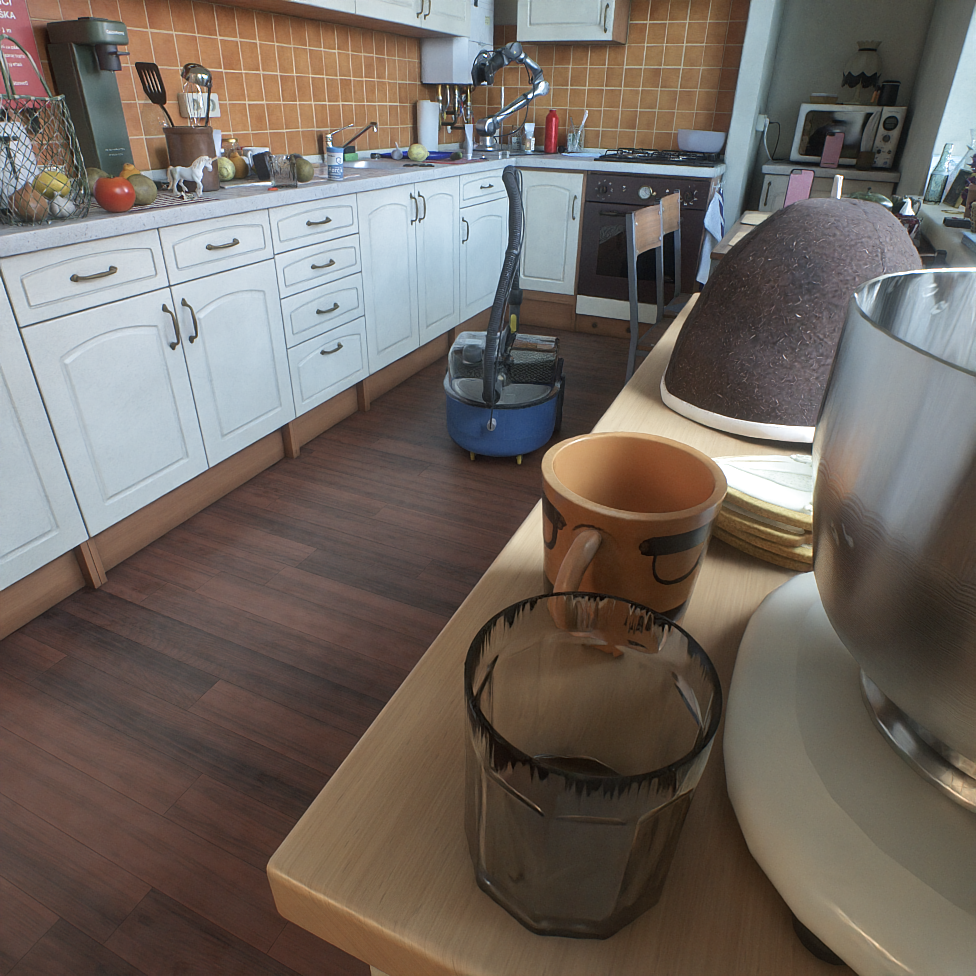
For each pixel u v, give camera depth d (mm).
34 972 924
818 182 3268
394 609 1631
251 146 2417
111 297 1512
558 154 3625
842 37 3386
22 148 1464
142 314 1598
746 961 215
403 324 2737
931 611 177
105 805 1157
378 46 3054
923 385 167
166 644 1509
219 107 2330
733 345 565
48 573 1579
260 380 2033
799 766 241
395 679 1433
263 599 1653
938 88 2559
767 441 559
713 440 559
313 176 2271
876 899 202
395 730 295
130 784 1195
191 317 1736
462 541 1889
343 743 1286
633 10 3316
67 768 1219
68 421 1484
